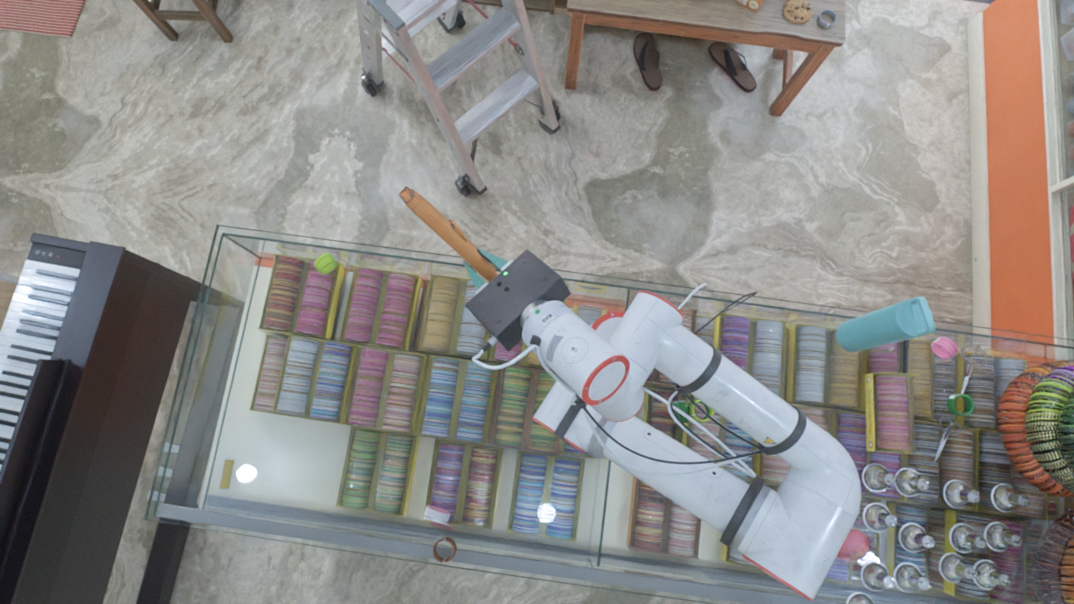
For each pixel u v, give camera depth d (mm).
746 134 2445
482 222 2366
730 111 2465
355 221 2365
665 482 982
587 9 1990
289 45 2519
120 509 1732
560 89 2482
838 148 2435
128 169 2406
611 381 772
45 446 1460
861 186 2403
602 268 2331
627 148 2431
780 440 896
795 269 2333
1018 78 2223
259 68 2497
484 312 869
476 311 875
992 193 2291
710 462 936
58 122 2447
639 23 2041
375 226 2361
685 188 2398
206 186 2392
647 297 869
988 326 2210
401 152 2424
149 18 2377
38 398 1380
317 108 2461
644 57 2445
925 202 2391
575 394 828
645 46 2454
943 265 2339
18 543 1414
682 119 2457
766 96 2480
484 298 883
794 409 915
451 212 2374
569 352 763
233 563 2112
